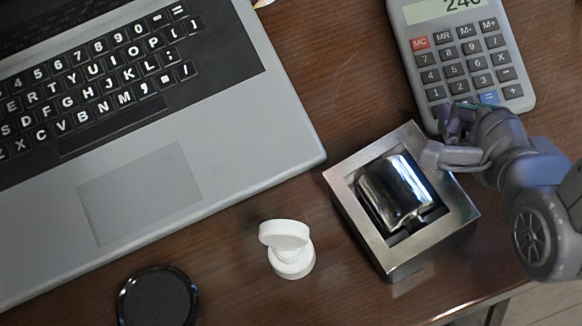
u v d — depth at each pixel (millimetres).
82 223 820
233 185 817
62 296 813
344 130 842
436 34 847
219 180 820
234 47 871
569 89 831
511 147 642
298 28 890
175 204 816
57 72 882
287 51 881
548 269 569
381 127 839
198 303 776
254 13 885
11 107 874
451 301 770
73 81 876
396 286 780
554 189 574
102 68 878
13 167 850
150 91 862
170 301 778
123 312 780
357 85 858
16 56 888
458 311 768
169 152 837
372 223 754
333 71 867
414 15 858
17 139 859
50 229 822
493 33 844
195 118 847
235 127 839
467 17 852
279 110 840
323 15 892
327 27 886
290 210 818
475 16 852
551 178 609
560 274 563
